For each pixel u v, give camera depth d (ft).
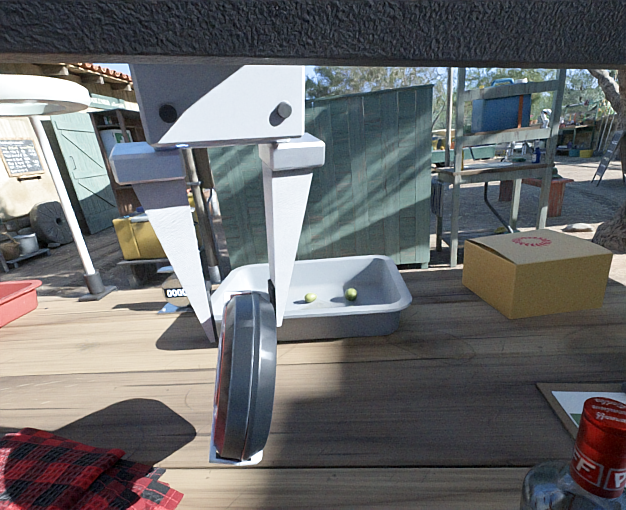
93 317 1.966
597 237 10.054
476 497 0.786
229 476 0.903
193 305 0.618
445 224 14.131
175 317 1.864
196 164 9.245
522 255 1.450
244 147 8.842
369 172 8.826
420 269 9.702
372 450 0.932
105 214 21.660
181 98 0.391
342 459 0.915
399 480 0.844
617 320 1.396
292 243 0.621
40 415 1.211
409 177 8.794
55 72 18.557
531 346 1.292
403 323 1.546
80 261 14.620
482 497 0.784
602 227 9.986
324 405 1.111
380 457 0.909
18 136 16.959
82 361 1.526
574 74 96.526
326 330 1.451
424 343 1.382
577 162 29.153
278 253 0.622
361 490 0.830
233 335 0.545
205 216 9.676
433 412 1.035
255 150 8.848
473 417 1.002
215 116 0.413
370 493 0.820
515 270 1.398
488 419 0.989
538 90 7.871
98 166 21.703
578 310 1.498
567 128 34.565
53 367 1.505
